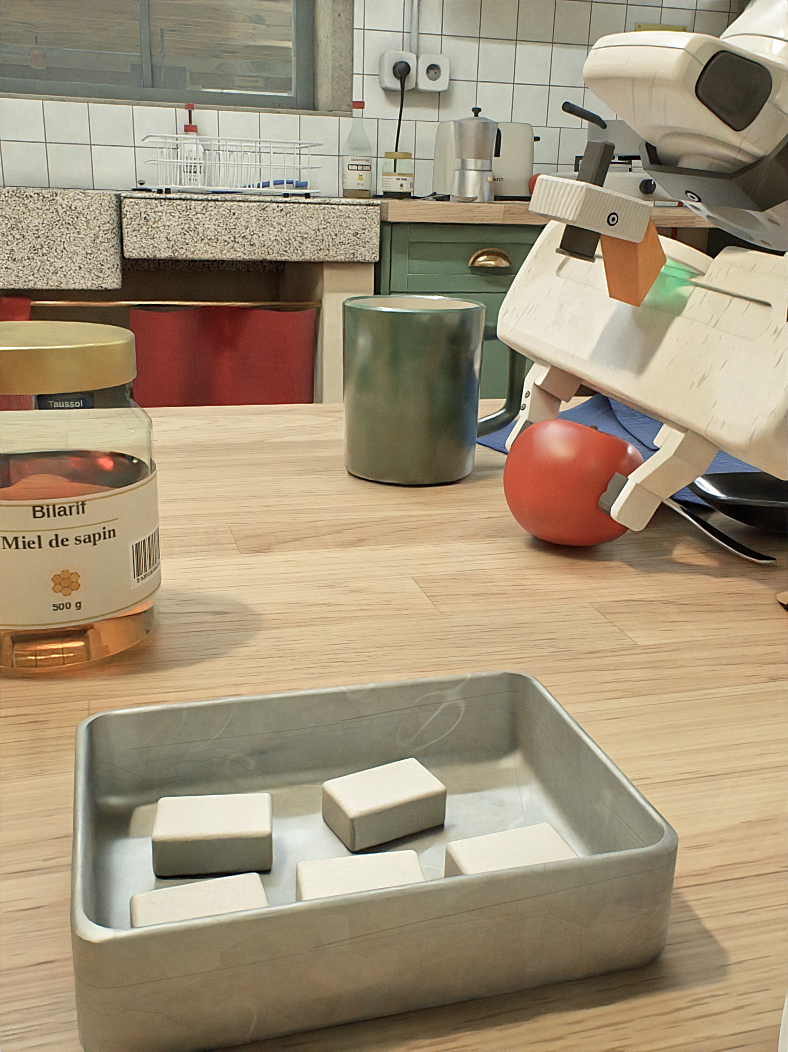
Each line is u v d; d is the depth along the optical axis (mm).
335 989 195
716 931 229
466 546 474
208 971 185
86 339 324
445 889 194
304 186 2561
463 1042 197
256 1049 194
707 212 470
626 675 350
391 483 567
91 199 1948
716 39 382
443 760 283
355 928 191
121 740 256
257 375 2183
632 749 303
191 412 737
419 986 200
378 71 2577
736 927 231
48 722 309
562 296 499
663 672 353
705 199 448
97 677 337
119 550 334
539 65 2680
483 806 266
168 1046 188
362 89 2580
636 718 321
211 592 411
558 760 263
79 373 314
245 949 186
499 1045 197
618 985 213
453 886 195
